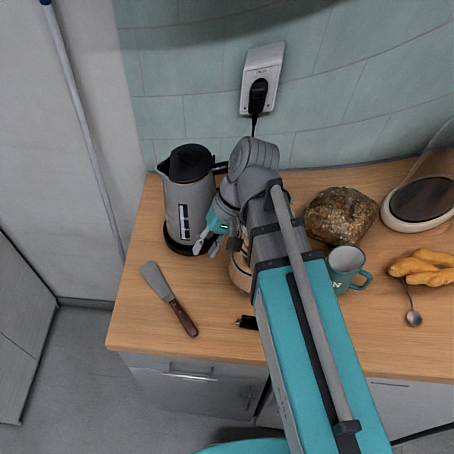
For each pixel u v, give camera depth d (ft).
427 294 2.850
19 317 5.697
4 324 5.367
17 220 4.919
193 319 3.085
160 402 5.084
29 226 4.986
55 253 5.464
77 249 5.265
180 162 2.738
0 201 4.647
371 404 1.368
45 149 3.805
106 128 3.461
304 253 1.638
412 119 3.101
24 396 6.074
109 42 2.941
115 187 4.066
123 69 3.040
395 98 2.991
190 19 2.740
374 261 3.018
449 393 3.066
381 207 3.124
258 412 5.143
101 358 6.470
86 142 3.399
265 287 1.615
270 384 3.924
